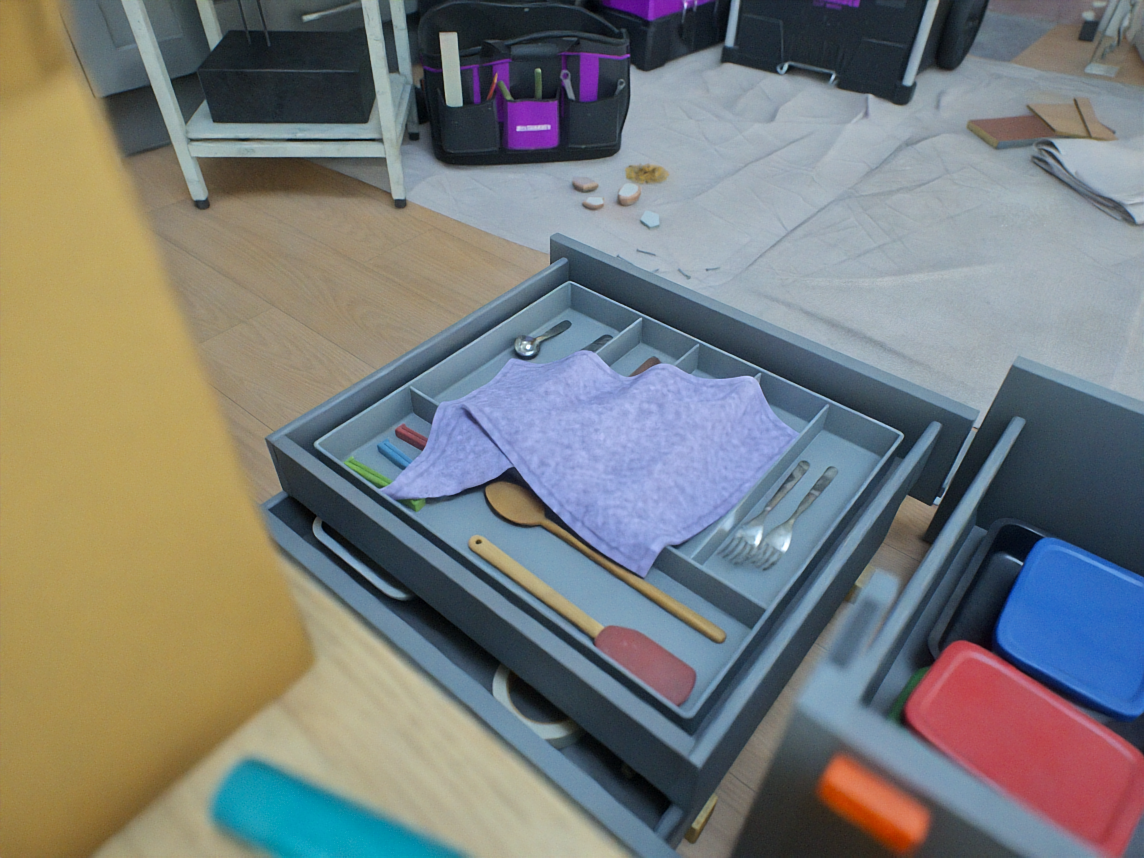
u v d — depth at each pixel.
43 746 0.260
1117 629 0.747
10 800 0.259
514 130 1.690
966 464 0.899
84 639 0.253
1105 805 0.574
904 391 0.863
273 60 1.531
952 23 2.142
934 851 0.302
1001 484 0.884
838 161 1.826
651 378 0.934
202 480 0.262
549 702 0.771
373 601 0.749
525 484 0.864
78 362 0.212
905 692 0.697
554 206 1.649
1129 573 0.793
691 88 2.121
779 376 0.965
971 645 0.665
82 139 0.189
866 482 0.813
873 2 2.012
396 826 0.280
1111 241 1.558
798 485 0.871
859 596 0.343
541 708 0.766
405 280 1.432
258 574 0.303
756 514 0.839
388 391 0.927
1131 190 1.636
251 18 1.802
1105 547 0.845
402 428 0.914
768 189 1.706
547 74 1.664
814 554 0.743
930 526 0.978
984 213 1.634
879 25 2.031
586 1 2.307
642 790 0.710
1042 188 1.728
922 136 1.912
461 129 1.668
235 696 0.325
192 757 0.321
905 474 0.798
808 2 2.102
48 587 0.235
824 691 0.309
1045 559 0.806
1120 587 0.783
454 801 0.317
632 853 0.598
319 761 0.329
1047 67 2.303
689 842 0.730
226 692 0.319
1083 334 1.326
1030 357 1.274
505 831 0.309
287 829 0.279
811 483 0.874
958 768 0.290
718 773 0.692
